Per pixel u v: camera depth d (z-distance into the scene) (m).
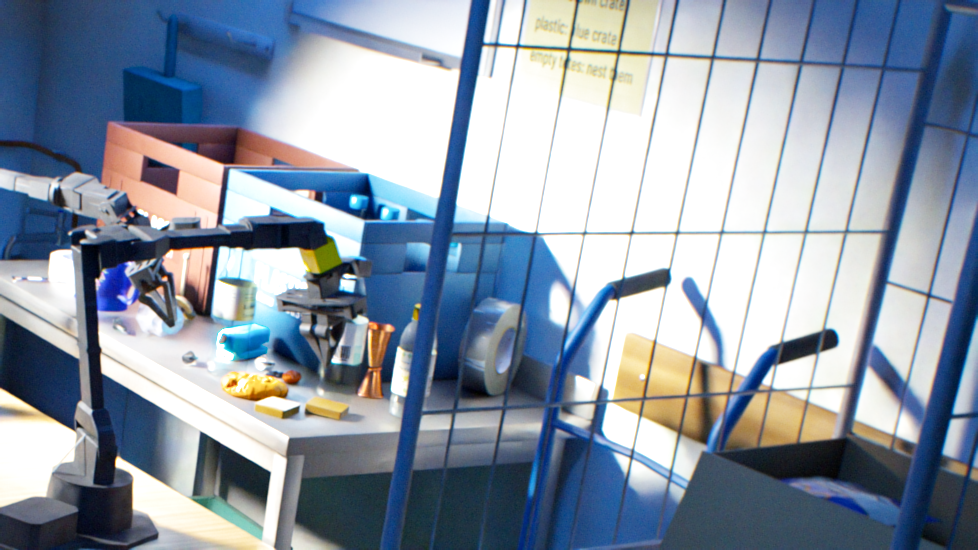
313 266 3.171
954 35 2.824
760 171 3.127
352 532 4.056
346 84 3.964
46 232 4.806
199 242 3.087
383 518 3.969
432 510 3.843
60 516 3.064
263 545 3.220
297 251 3.525
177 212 3.835
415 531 3.890
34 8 4.902
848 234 2.749
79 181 3.417
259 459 3.259
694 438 3.252
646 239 3.335
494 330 3.435
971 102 2.809
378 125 3.892
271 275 3.594
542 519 3.512
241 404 3.274
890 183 2.930
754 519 2.458
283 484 3.200
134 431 4.722
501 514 3.682
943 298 2.744
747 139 3.143
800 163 3.062
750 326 3.166
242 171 3.682
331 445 3.185
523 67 3.543
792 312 3.095
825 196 3.028
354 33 3.904
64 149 4.894
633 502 3.404
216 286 3.742
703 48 3.203
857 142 2.973
